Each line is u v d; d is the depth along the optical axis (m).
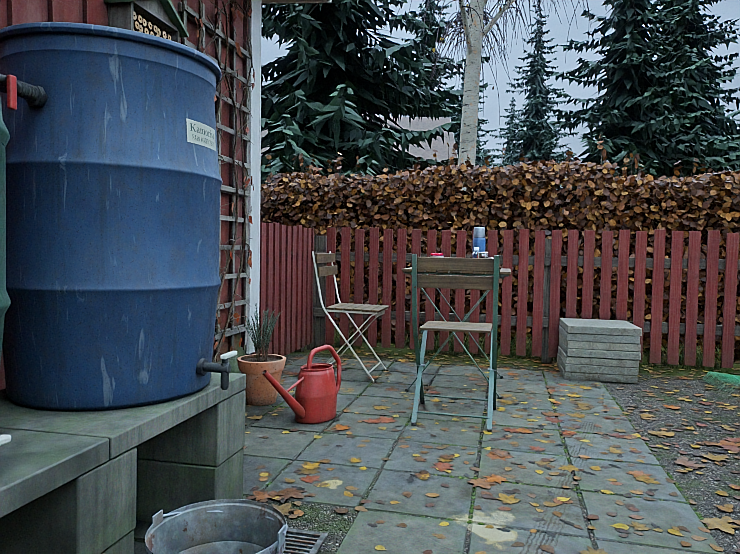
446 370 4.129
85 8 2.176
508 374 4.022
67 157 1.390
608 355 3.857
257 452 2.421
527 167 4.998
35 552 1.206
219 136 3.109
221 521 1.354
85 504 1.199
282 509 1.897
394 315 4.674
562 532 1.785
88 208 1.405
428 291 4.584
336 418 2.912
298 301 4.495
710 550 1.705
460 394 3.449
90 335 1.428
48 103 1.401
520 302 4.429
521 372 4.109
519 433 2.735
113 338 1.444
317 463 2.297
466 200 5.121
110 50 1.413
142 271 1.459
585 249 4.311
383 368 4.159
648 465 2.366
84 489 1.194
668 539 1.761
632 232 4.893
